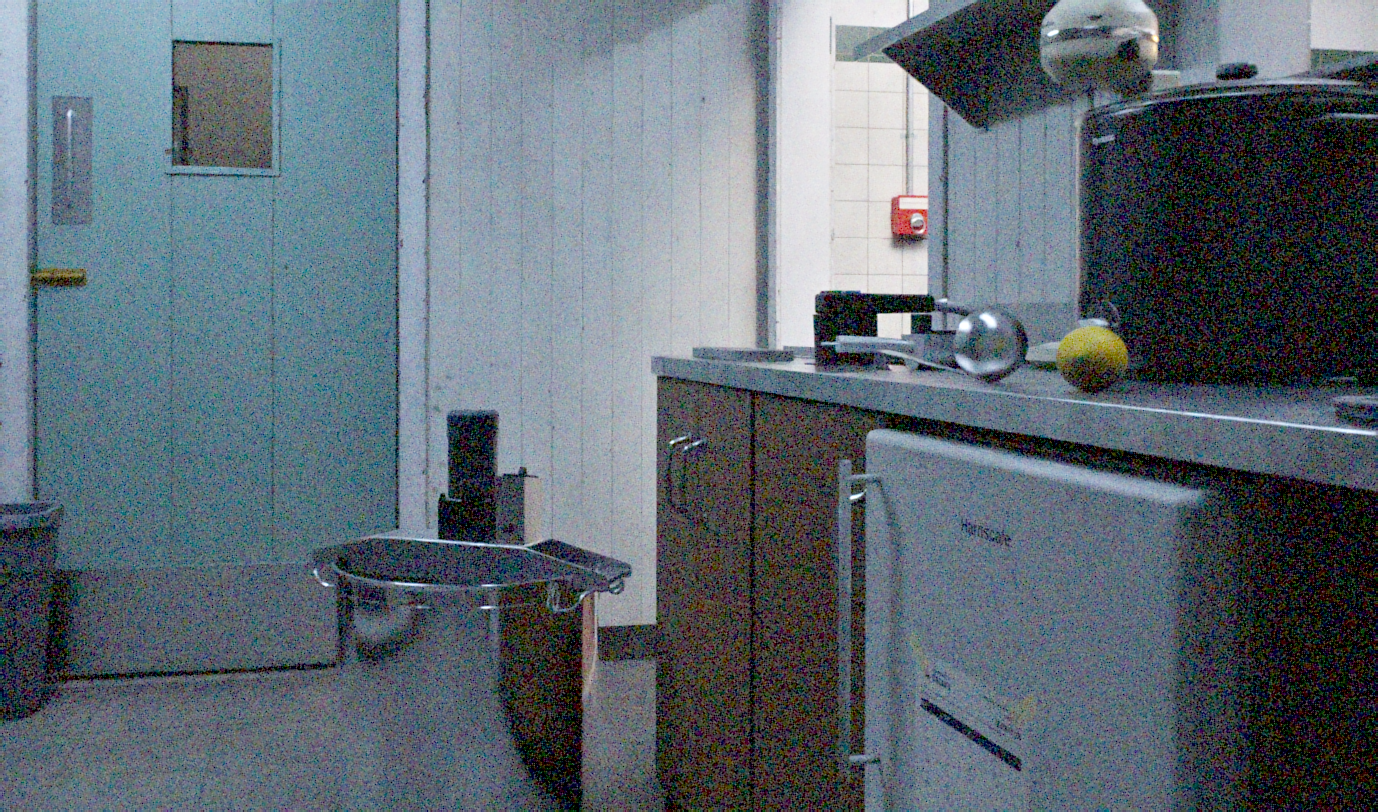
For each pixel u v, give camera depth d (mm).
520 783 2279
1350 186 1307
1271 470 836
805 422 1691
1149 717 928
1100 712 987
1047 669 1060
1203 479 969
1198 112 1333
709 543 2121
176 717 3153
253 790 2664
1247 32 1865
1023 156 2379
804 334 3687
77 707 3233
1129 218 1395
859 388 1490
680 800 2296
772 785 1816
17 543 3092
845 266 3816
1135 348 1388
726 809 2028
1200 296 1333
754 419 1914
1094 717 995
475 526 2435
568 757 2346
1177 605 899
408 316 3559
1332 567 887
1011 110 2421
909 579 1314
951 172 2655
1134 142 1388
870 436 1413
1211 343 1328
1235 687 901
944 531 1239
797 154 3680
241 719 3138
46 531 3153
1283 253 1304
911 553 1309
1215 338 1325
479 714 2255
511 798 2272
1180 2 1938
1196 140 1335
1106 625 979
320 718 3148
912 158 3835
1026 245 2368
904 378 1461
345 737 2361
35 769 2785
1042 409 1106
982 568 1166
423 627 2256
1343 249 1306
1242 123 1313
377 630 2292
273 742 2967
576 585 2342
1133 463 1056
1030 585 1086
